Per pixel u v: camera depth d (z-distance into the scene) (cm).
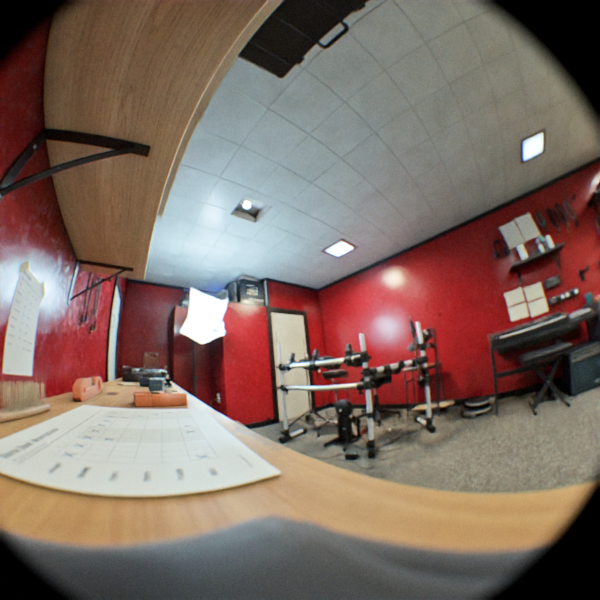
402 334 239.5
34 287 26.9
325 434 184.9
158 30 8.9
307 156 120.7
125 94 16.2
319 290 368.8
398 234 213.7
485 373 147.6
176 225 175.5
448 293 196.5
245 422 224.3
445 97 62.3
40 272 29.0
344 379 301.0
